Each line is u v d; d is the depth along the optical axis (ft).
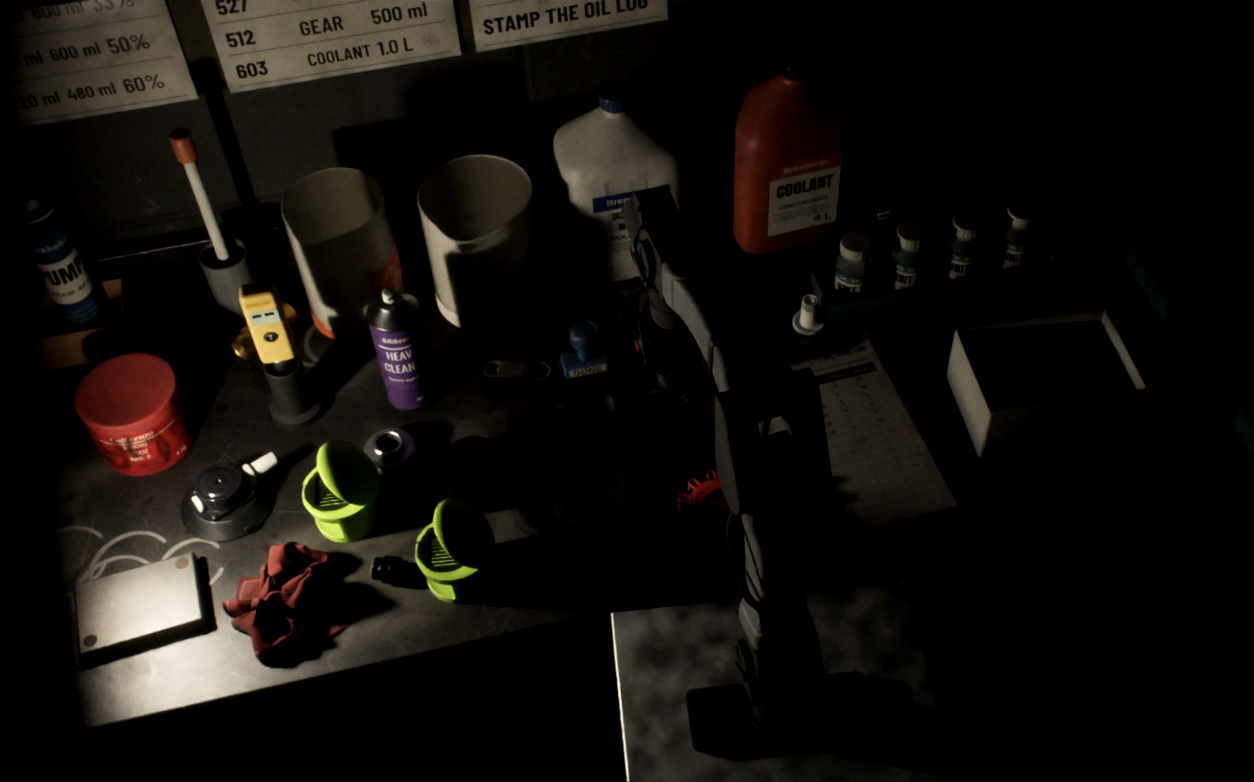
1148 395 6.692
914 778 4.962
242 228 6.510
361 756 7.483
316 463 5.960
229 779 7.523
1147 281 6.484
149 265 6.493
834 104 6.195
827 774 4.979
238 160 6.343
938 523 5.683
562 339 6.372
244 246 6.290
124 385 5.834
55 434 6.098
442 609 5.488
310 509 5.555
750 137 6.174
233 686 5.301
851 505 5.731
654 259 4.598
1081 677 7.139
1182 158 6.876
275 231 6.520
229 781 7.516
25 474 5.965
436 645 5.387
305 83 6.117
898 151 7.091
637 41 6.367
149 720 5.254
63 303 6.153
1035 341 6.086
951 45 6.823
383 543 5.692
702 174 6.446
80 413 5.740
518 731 7.633
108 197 6.312
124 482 5.924
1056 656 7.004
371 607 5.502
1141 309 6.591
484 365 6.285
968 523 5.679
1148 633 8.214
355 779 7.502
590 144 6.047
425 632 5.425
